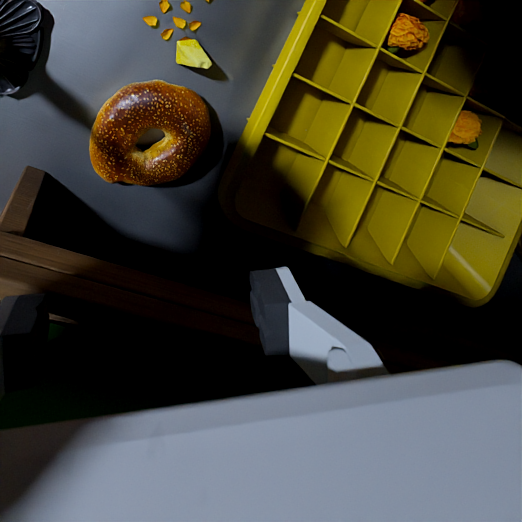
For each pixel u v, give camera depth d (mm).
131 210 301
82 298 178
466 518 57
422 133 349
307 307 108
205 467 65
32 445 69
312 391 77
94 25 284
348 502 60
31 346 103
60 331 182
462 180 350
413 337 326
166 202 308
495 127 345
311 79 332
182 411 74
